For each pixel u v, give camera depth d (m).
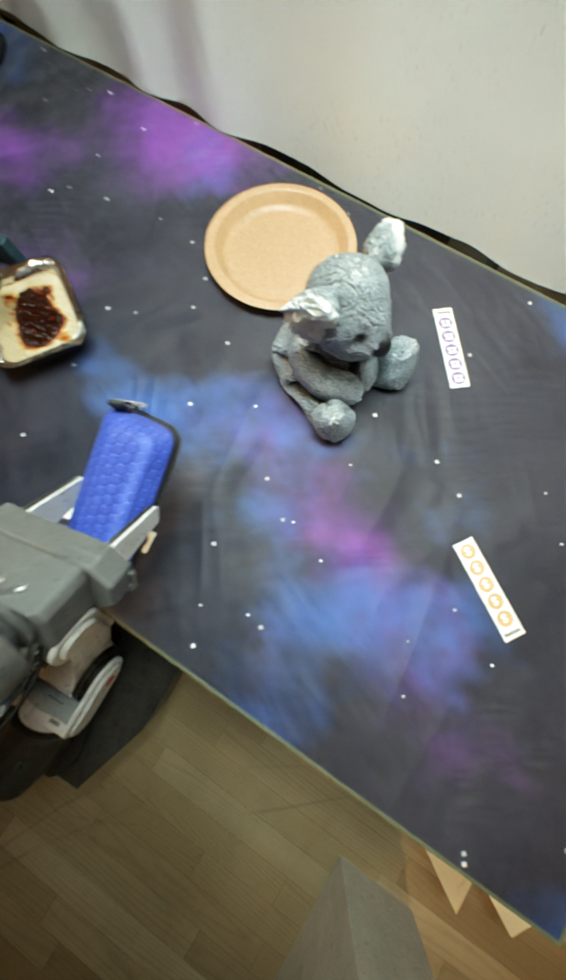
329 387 0.435
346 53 0.426
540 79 0.364
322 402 0.465
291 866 1.054
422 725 0.409
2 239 0.500
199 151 0.587
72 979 1.000
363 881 1.018
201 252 0.545
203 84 0.547
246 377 0.501
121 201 0.566
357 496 0.465
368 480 0.469
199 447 0.479
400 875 1.049
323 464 0.474
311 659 0.424
